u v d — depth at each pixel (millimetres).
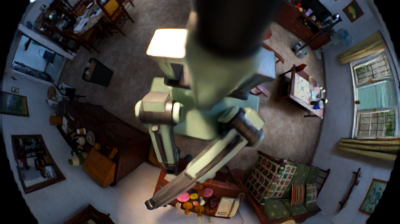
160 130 430
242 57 82
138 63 1727
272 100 1722
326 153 1286
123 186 796
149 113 388
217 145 408
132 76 1703
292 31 1819
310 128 1695
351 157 645
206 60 93
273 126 1680
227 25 53
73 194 305
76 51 1746
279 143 1655
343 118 1094
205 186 867
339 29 943
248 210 1033
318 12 999
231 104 581
